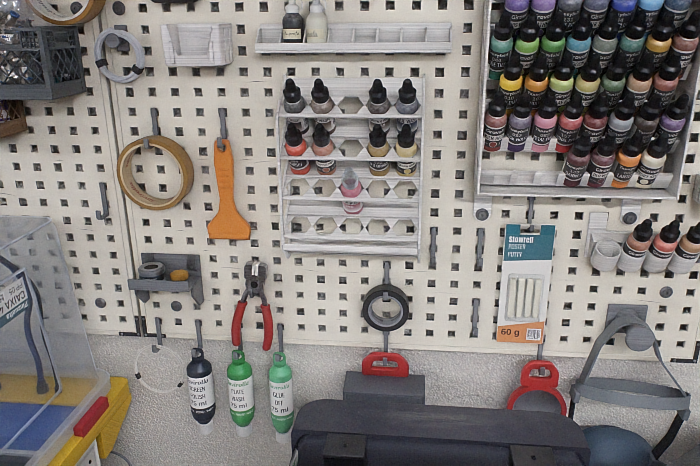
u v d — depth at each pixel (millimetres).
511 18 661
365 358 852
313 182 754
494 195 718
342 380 910
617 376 859
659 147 671
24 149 819
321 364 905
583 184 730
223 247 835
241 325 871
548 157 747
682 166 684
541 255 778
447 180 770
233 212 800
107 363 946
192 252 842
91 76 775
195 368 872
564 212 767
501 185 751
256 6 725
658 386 829
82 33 781
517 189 733
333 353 896
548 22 663
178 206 822
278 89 755
